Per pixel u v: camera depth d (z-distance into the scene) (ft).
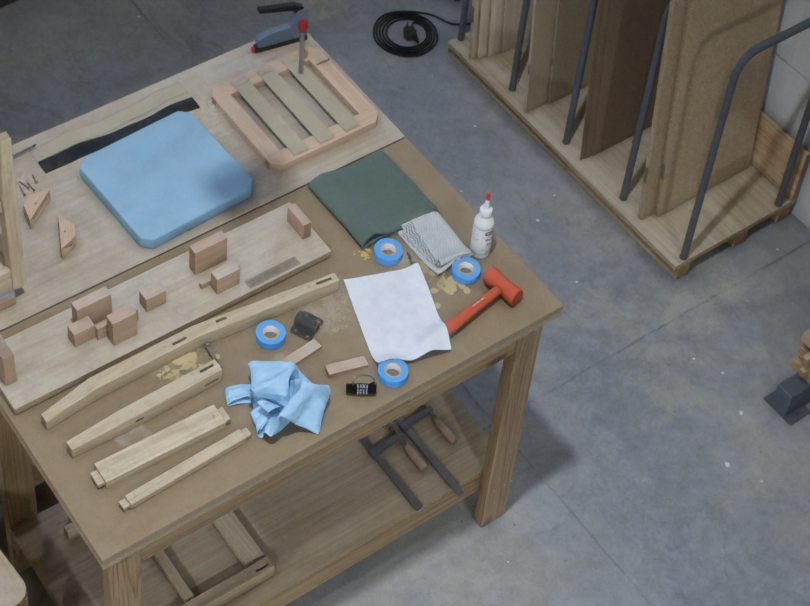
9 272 13.416
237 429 12.949
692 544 15.813
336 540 14.842
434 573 15.492
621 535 15.842
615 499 16.096
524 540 15.760
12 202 12.939
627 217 18.119
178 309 13.582
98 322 13.456
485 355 13.643
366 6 20.497
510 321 13.751
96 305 13.311
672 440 16.566
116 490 12.548
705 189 17.058
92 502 12.472
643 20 17.890
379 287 13.915
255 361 13.085
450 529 15.802
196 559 14.658
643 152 18.760
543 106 19.161
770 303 17.751
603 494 16.127
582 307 17.603
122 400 13.076
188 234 14.201
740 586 15.546
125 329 13.270
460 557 15.613
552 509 15.993
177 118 14.917
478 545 15.704
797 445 16.594
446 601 15.312
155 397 12.941
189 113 14.964
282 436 12.925
